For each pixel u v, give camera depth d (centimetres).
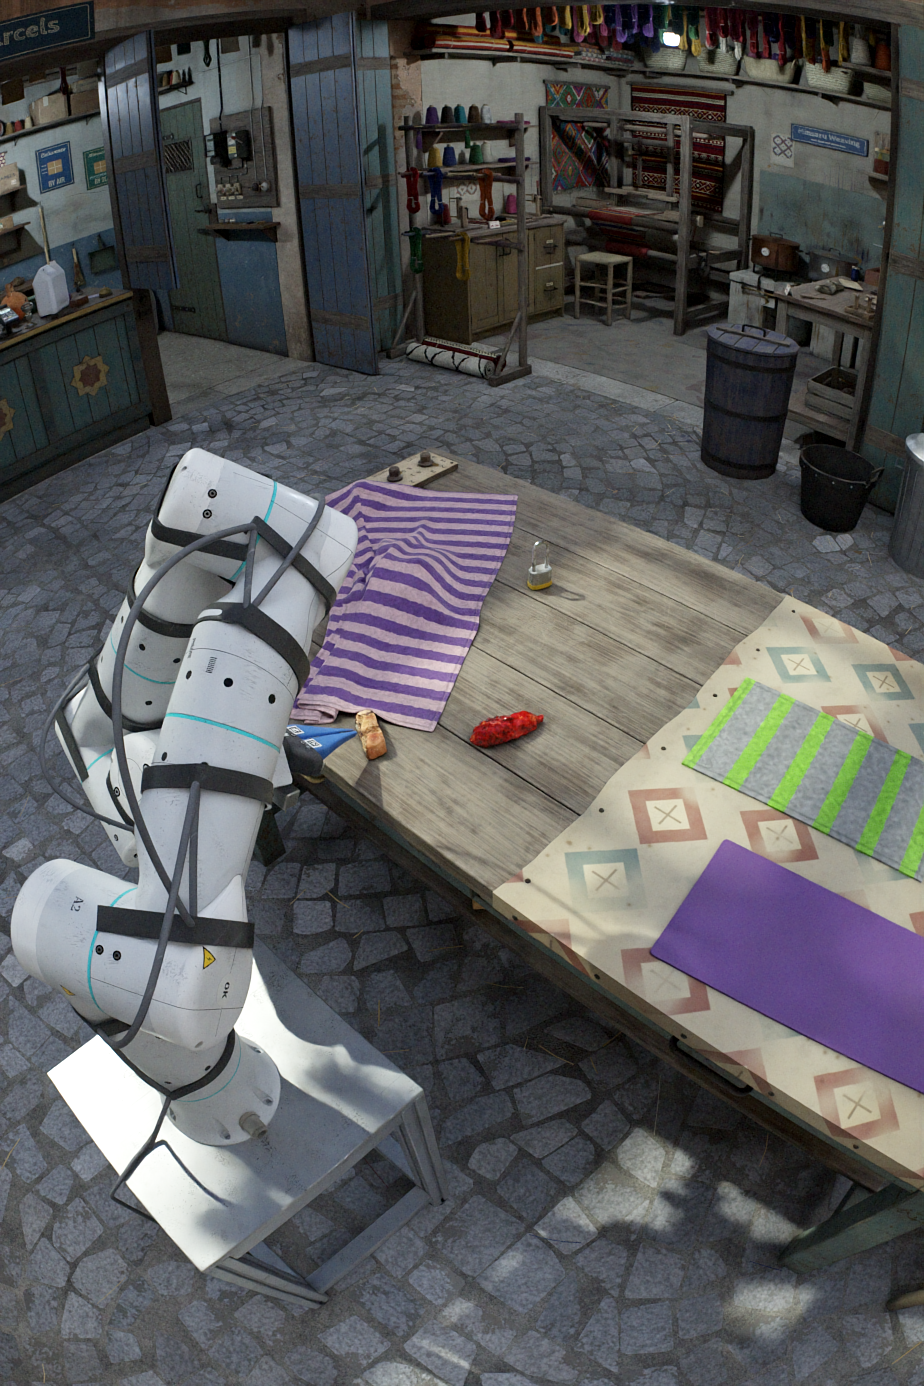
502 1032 163.7
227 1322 112.8
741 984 86.9
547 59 410.3
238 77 359.7
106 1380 97.7
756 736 116.4
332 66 317.5
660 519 315.3
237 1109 81.2
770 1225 124.8
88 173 457.5
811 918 92.7
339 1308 117.3
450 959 177.7
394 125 392.8
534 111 457.4
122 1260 120.5
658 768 113.2
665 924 94.4
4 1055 154.0
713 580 147.1
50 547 323.0
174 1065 69.4
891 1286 108.2
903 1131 70.2
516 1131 146.5
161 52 302.8
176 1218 74.8
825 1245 100.6
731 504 325.0
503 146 458.9
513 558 153.5
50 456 370.9
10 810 211.4
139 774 79.9
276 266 443.2
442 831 106.6
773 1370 99.5
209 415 419.6
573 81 462.7
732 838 103.4
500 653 132.9
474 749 117.4
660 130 449.5
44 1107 145.6
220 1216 75.6
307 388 438.8
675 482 338.4
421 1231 130.3
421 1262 125.4
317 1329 113.5
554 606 141.9
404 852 175.5
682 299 486.1
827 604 271.8
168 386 467.1
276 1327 113.0
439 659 131.9
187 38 281.7
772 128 439.8
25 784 219.5
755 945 90.7
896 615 266.6
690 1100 148.9
